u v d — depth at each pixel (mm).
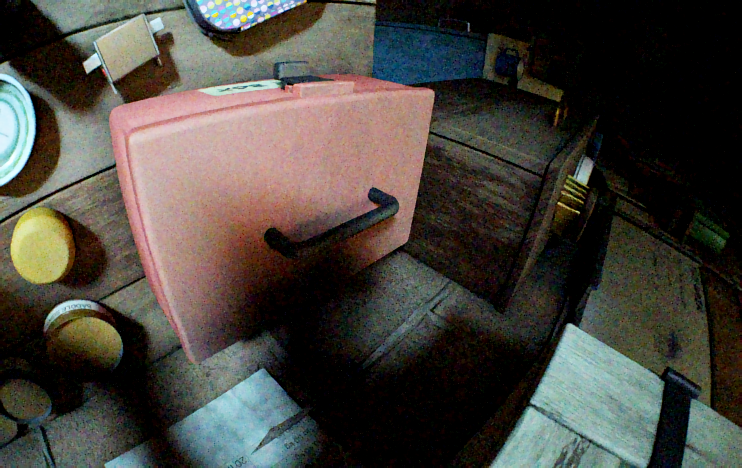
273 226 279
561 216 490
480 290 533
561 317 491
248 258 273
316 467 304
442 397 392
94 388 322
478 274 524
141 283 341
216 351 287
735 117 1200
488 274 510
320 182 299
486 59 927
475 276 530
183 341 256
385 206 327
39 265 203
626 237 689
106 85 225
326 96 264
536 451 98
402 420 366
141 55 218
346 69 436
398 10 1602
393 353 451
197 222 221
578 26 2858
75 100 207
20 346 222
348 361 438
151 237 198
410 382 412
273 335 464
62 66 182
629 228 727
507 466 95
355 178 333
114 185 274
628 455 85
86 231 265
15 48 136
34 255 196
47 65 170
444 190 511
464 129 452
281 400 373
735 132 1245
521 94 787
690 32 1777
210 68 299
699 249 677
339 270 383
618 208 832
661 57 2235
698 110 2069
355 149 314
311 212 307
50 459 220
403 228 455
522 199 421
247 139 224
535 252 480
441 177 505
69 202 240
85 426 286
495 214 461
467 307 523
